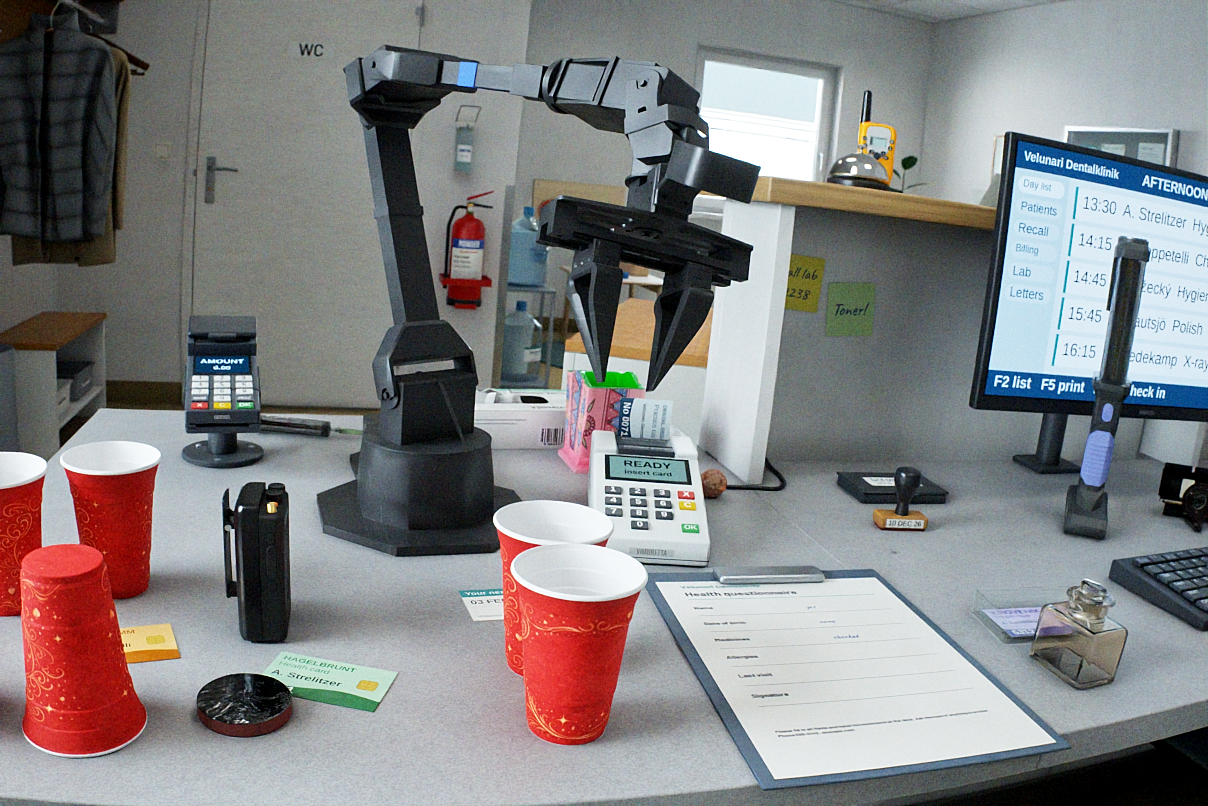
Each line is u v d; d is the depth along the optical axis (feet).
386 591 2.438
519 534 2.151
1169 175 3.334
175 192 12.402
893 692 2.083
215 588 2.325
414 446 2.822
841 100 22.703
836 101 22.928
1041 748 1.845
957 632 2.443
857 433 4.239
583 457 3.617
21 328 10.315
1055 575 2.890
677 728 1.913
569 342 5.686
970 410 4.367
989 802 5.079
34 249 9.526
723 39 21.639
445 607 2.383
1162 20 15.064
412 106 2.943
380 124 2.880
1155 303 3.456
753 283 3.628
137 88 11.905
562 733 1.805
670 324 2.215
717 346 3.977
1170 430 4.505
